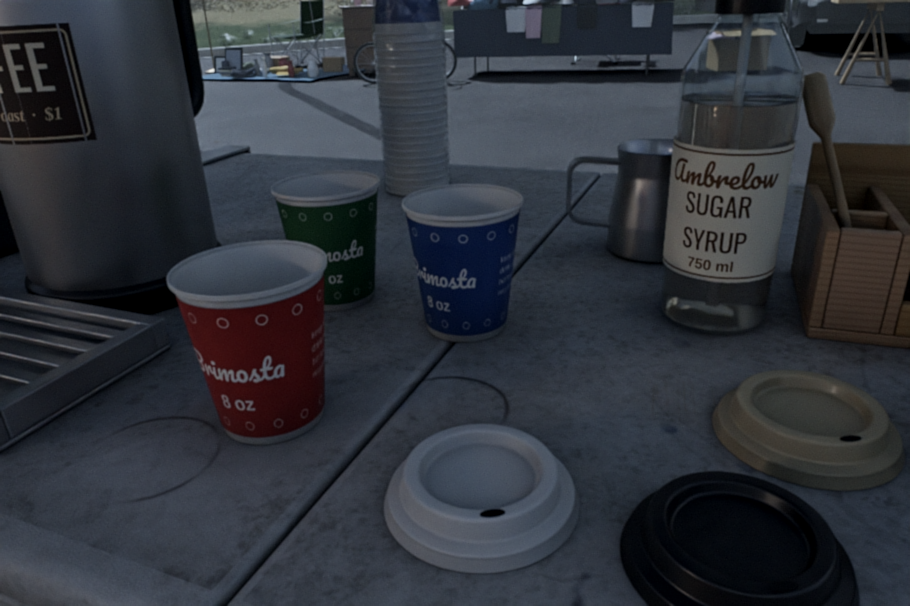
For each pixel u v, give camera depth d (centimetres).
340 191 54.2
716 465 33.3
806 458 31.9
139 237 50.3
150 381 43.0
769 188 41.3
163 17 48.8
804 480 31.6
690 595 25.0
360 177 53.2
